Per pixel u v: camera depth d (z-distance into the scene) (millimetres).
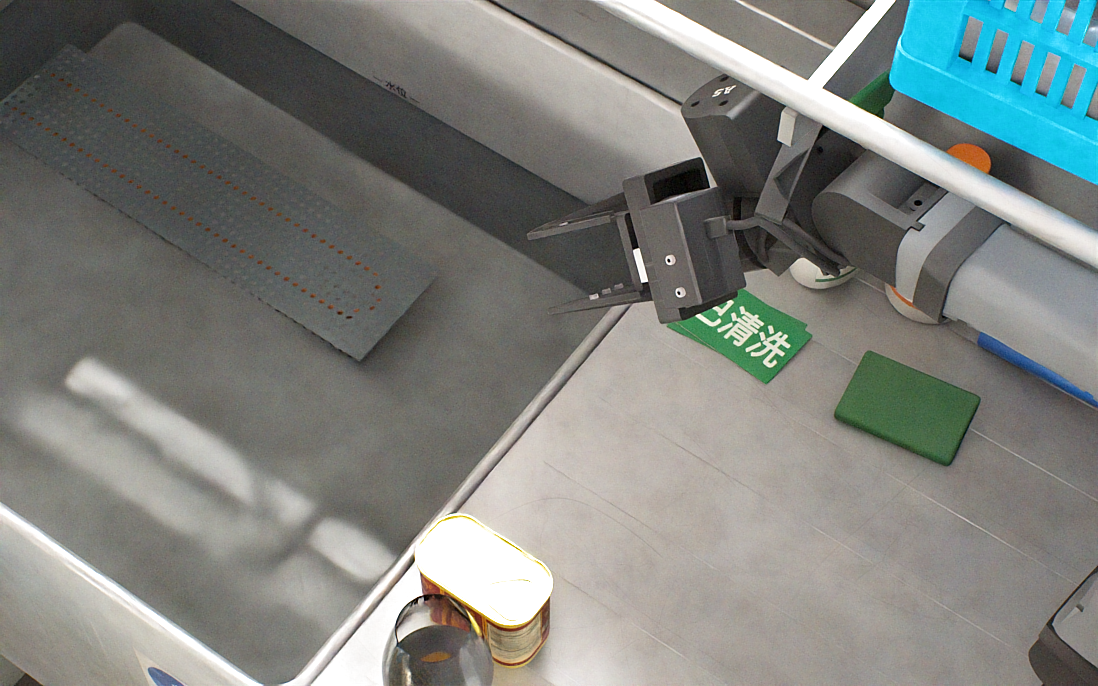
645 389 1566
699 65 1678
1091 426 1551
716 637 1447
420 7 1857
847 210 1149
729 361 1581
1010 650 1444
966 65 942
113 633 1547
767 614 1458
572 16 1740
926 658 1440
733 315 1602
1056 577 1477
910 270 1126
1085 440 1543
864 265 1174
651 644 1444
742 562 1481
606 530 1495
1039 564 1483
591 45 1754
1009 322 1096
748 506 1508
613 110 1783
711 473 1524
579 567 1478
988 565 1482
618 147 1822
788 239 1163
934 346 1591
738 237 1231
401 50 1935
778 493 1513
